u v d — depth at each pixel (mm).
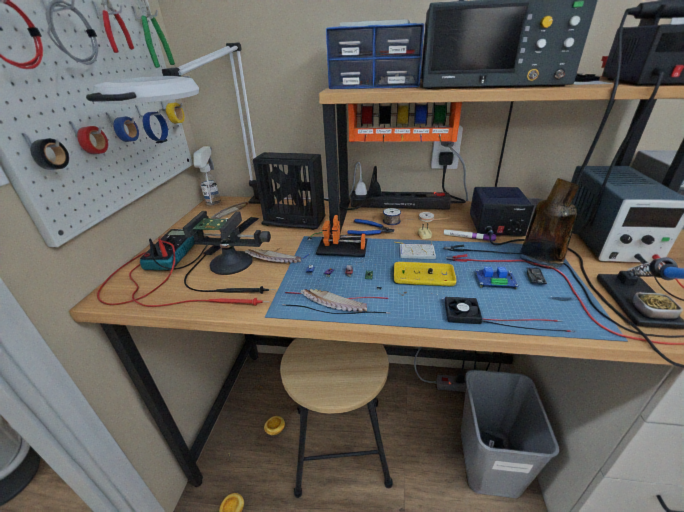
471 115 978
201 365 1225
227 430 1320
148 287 759
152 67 885
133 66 821
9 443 1193
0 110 550
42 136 617
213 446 1269
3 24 548
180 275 795
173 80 594
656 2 653
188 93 605
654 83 668
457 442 1253
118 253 829
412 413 1355
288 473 1181
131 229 867
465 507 1079
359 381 951
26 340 612
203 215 802
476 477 1055
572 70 687
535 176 1045
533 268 750
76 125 681
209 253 863
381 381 949
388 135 826
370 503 1097
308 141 1077
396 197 1049
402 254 820
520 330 609
